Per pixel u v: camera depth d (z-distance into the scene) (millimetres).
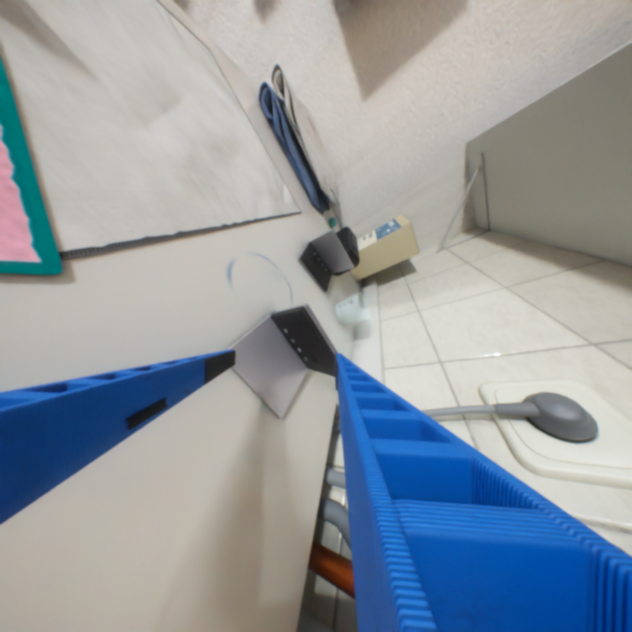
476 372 216
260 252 199
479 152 402
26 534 55
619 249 221
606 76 180
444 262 471
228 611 87
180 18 212
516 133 298
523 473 140
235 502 104
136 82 135
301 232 316
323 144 514
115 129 113
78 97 102
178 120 158
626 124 178
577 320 202
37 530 57
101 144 104
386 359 311
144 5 168
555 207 279
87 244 86
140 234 106
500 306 272
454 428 185
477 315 281
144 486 78
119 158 109
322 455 179
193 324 116
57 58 99
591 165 217
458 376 224
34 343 67
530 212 328
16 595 52
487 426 173
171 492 84
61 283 76
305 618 121
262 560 106
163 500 81
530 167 295
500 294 289
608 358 165
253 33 423
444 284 393
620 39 316
